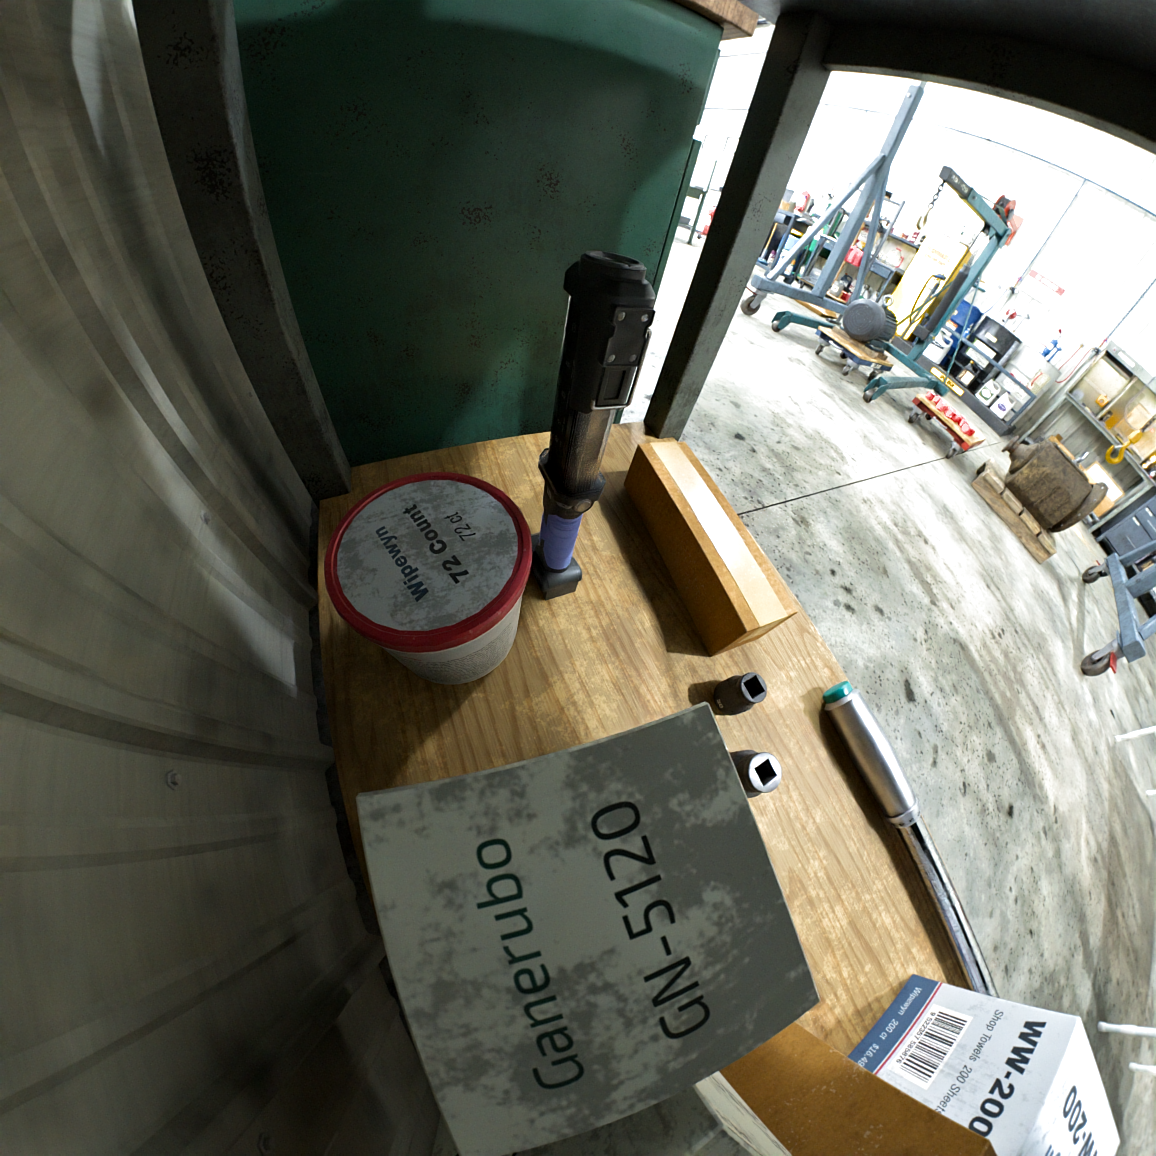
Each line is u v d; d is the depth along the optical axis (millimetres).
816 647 444
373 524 262
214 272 189
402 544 257
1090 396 1877
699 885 80
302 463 394
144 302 166
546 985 60
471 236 382
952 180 857
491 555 264
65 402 105
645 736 105
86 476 127
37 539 87
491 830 83
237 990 96
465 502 289
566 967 63
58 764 73
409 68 187
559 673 377
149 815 116
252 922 145
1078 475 946
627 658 399
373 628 215
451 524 274
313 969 167
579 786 94
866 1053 132
